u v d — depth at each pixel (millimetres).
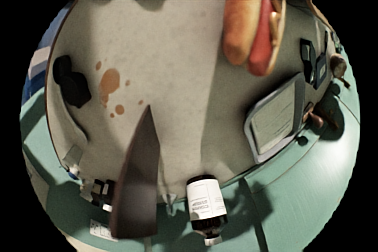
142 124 85
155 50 80
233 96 118
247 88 113
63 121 96
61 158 162
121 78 89
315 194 65
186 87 106
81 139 117
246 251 93
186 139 150
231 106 126
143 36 70
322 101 137
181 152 166
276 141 184
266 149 194
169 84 102
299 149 167
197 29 72
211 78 103
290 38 67
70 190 173
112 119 115
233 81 107
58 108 80
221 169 224
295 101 127
